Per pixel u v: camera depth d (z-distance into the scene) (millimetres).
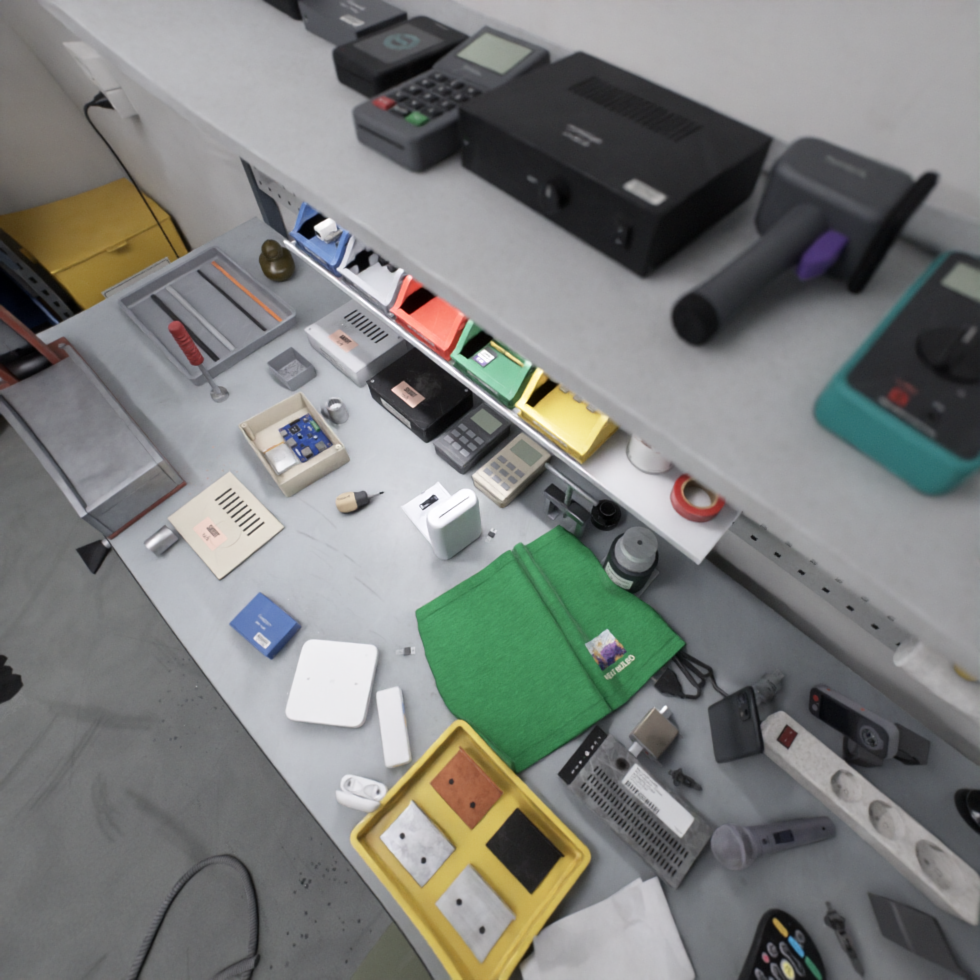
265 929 1369
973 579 285
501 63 485
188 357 981
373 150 479
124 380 1111
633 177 374
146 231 2045
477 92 471
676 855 689
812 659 848
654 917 674
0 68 1958
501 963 654
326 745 778
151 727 1595
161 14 601
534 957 651
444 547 876
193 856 1440
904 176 351
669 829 704
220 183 1532
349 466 1014
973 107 396
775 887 700
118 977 1356
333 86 540
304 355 1150
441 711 804
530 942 645
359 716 780
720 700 761
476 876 677
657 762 757
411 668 834
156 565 911
